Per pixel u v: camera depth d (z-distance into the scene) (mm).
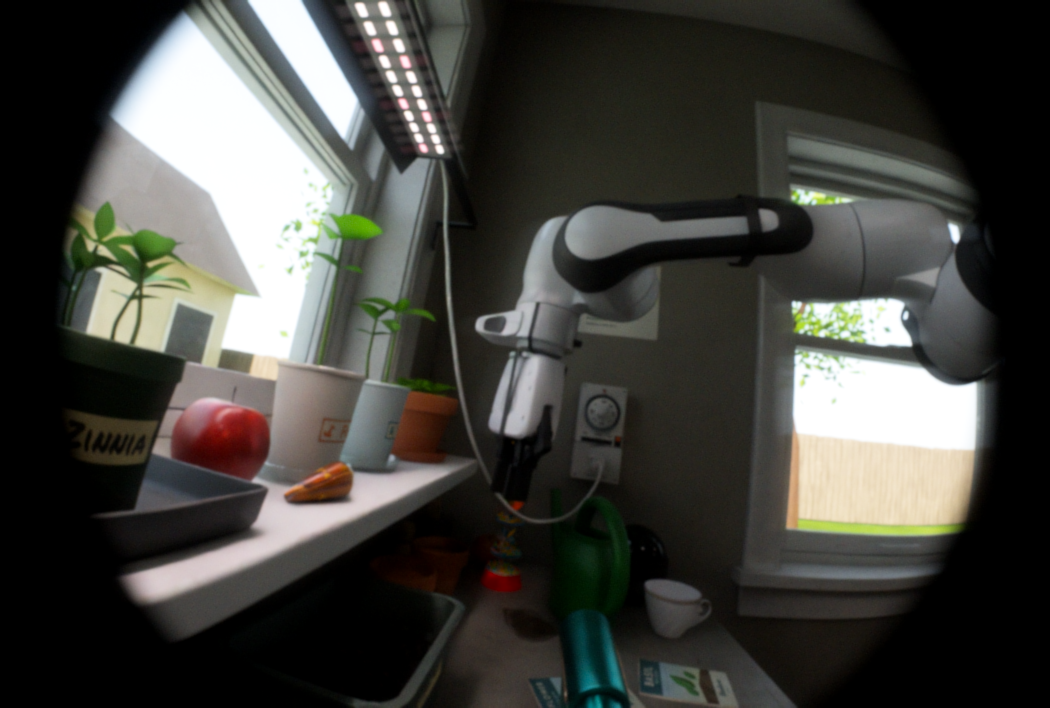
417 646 367
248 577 159
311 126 554
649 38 1131
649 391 924
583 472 854
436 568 579
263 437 255
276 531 201
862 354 1002
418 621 405
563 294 522
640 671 466
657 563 694
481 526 883
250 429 246
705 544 850
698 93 1082
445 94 809
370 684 283
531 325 509
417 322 784
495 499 893
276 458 312
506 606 620
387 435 445
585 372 940
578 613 341
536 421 476
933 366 386
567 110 1088
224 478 206
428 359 935
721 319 949
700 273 975
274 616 310
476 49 902
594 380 935
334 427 329
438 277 928
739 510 860
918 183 1074
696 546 850
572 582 592
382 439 440
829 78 1079
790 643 792
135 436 148
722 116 1063
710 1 1079
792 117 1038
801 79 1081
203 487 205
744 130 1051
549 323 508
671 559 848
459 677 415
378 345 707
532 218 1027
